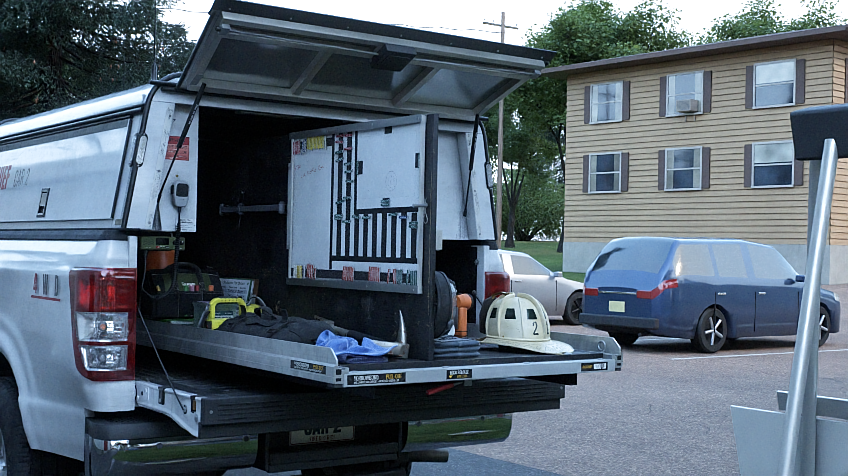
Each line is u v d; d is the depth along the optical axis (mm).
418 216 3716
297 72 4319
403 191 3802
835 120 1530
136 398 4161
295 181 4387
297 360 3600
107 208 4267
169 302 4593
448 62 4439
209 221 5013
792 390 1498
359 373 3479
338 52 4202
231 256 4833
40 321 4441
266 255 4583
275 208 4452
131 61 29047
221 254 4910
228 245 4858
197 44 3979
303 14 3997
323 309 4218
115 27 27096
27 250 4735
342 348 3619
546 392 4581
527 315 4109
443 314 3702
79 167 4612
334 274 4138
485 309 4275
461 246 5294
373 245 3937
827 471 1722
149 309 4633
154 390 4047
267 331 3836
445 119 4939
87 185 4493
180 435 4169
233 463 4312
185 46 30458
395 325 3840
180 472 4210
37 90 27793
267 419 3848
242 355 3902
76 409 4249
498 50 4525
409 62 4320
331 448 4542
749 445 1833
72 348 4148
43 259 4517
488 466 7484
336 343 3597
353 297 4055
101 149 4447
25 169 5201
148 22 27805
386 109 4671
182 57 27975
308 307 4306
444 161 5049
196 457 4206
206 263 5028
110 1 28080
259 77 4286
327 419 4018
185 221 4332
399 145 3827
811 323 1506
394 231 3836
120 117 4343
